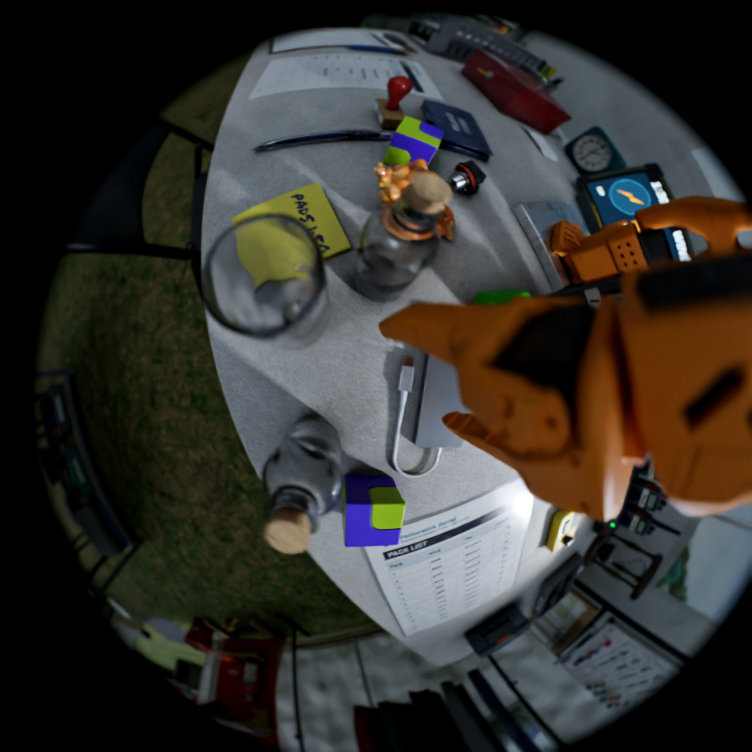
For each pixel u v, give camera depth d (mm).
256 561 756
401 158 124
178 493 602
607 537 398
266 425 134
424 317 71
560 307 53
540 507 251
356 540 124
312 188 112
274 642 714
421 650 237
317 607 909
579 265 155
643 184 122
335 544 161
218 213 92
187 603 530
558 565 335
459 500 197
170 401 578
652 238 78
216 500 688
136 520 452
